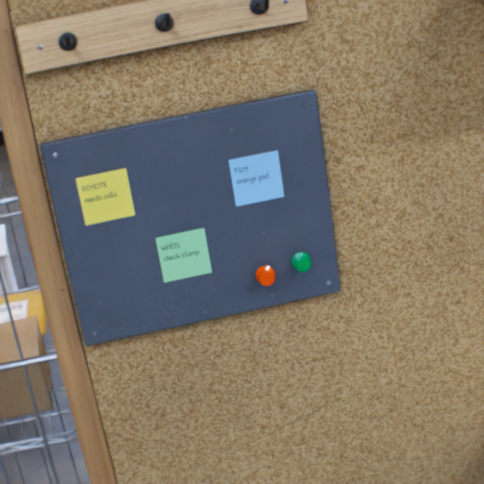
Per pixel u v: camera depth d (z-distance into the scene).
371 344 1.779
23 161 1.547
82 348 1.677
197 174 1.597
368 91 1.616
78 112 1.538
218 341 1.719
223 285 1.672
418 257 1.737
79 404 1.711
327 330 1.752
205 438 1.782
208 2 1.499
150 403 1.736
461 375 1.841
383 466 1.879
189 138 1.574
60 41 1.474
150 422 1.749
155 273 1.641
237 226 1.640
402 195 1.691
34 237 1.593
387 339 1.782
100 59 1.516
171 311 1.670
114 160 1.563
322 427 1.821
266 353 1.745
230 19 1.515
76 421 1.721
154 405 1.739
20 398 1.963
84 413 1.719
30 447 1.901
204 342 1.715
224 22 1.514
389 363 1.800
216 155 1.592
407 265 1.738
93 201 1.579
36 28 1.463
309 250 1.679
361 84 1.609
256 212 1.638
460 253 1.751
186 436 1.773
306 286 1.701
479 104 1.660
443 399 1.852
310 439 1.825
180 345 1.708
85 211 1.582
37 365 1.946
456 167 1.692
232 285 1.675
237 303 1.688
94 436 1.738
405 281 1.749
